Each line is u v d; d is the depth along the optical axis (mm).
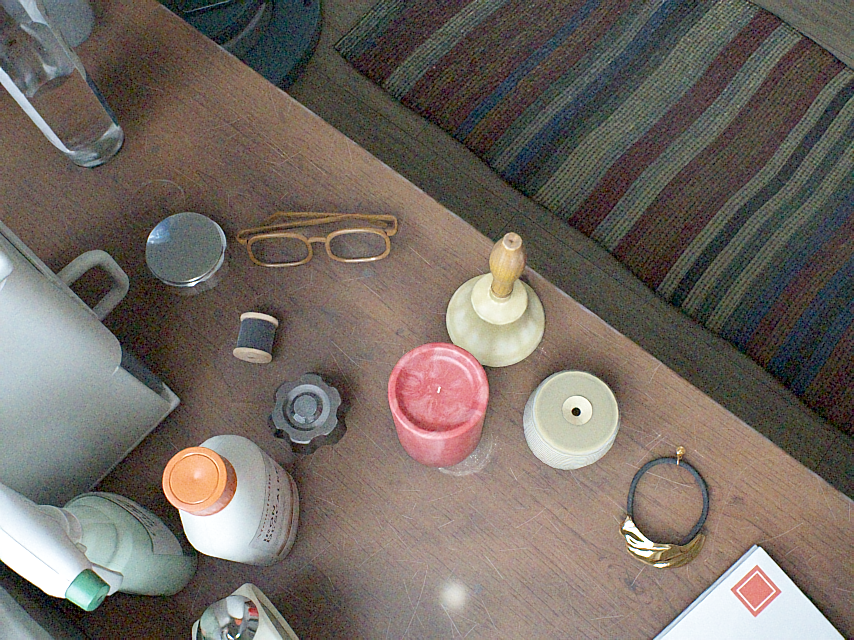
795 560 623
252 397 673
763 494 640
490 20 1833
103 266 619
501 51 1805
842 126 1726
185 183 740
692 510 636
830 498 638
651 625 609
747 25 1812
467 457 653
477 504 641
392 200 731
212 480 451
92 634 614
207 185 739
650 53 1796
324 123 759
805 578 618
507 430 660
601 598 616
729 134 1726
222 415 668
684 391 668
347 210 728
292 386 625
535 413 597
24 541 398
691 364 1565
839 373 1545
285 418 617
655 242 1641
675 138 1724
